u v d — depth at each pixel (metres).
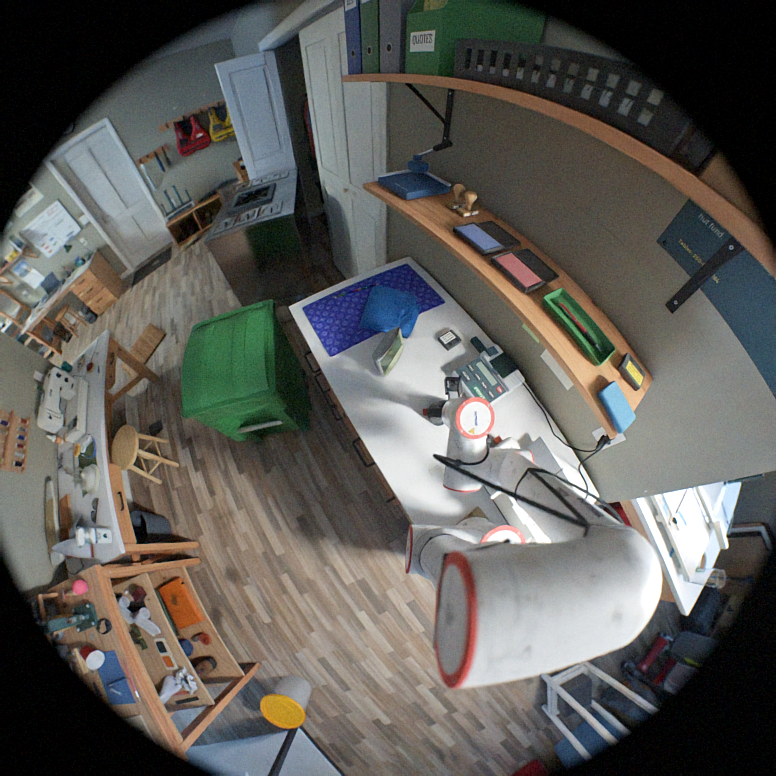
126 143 1.306
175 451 1.671
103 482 0.844
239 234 1.368
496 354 0.875
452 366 0.912
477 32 0.158
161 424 1.741
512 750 0.716
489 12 0.129
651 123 0.090
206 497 1.551
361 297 1.028
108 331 1.264
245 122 1.249
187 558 1.358
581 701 0.706
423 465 0.785
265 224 1.366
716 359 0.254
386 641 1.209
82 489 0.811
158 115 1.295
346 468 1.661
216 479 1.606
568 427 0.790
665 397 0.402
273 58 0.853
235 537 1.457
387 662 1.140
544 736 0.736
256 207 1.430
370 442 0.813
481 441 0.516
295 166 1.853
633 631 0.094
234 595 1.288
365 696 1.015
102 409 1.021
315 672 1.089
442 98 0.443
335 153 1.150
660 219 0.248
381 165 0.876
